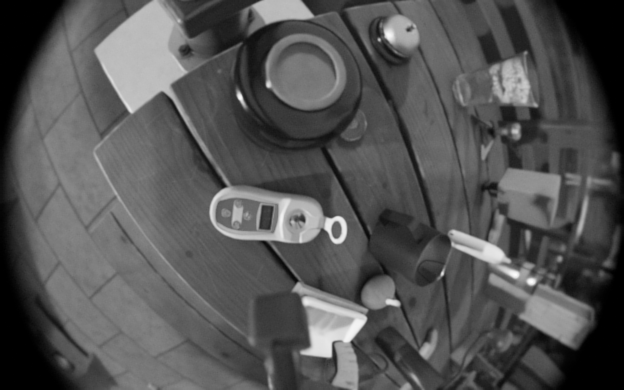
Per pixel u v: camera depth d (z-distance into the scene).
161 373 0.913
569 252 0.498
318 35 0.129
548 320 0.268
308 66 0.131
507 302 0.423
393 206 0.285
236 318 0.237
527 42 0.370
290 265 0.248
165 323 0.889
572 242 0.476
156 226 0.187
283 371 0.070
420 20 0.248
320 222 0.229
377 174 0.265
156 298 0.470
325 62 0.134
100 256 0.712
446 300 0.428
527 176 0.261
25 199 0.450
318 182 0.240
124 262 0.423
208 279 0.217
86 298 0.684
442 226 0.337
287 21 0.121
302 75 0.131
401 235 0.225
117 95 0.632
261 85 0.125
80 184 0.626
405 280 0.328
